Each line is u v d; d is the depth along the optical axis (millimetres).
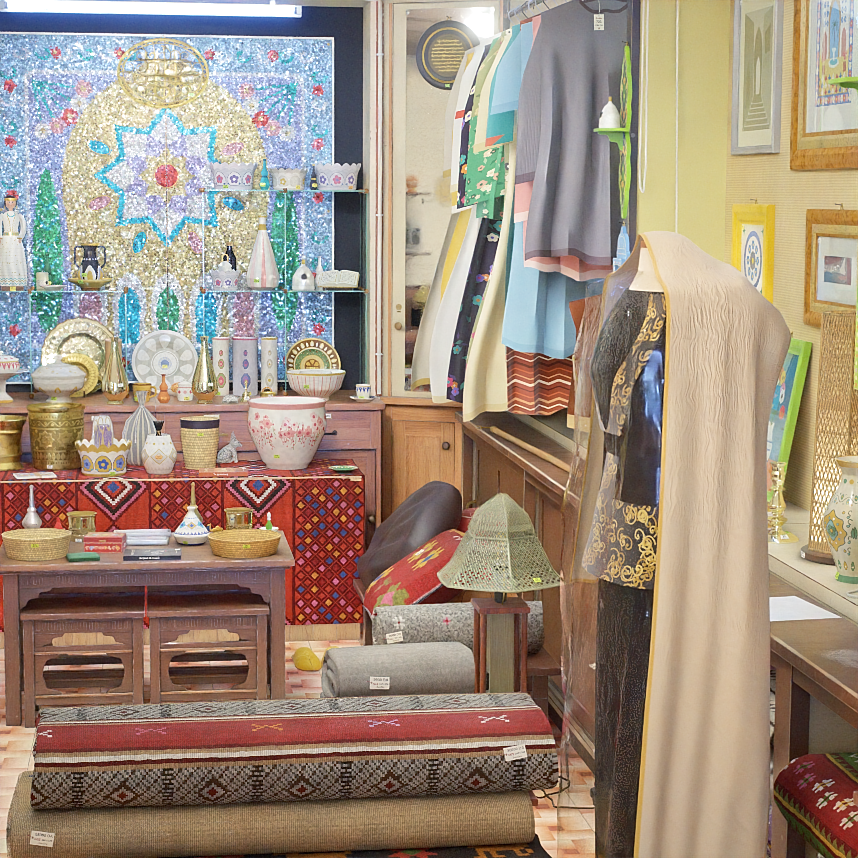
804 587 4605
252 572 6636
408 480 8634
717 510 3639
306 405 7854
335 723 4556
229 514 7002
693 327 3618
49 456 7857
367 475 8386
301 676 7282
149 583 6592
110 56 8552
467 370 7155
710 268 3711
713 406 3623
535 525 7067
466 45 8308
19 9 8197
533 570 5643
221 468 7843
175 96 8603
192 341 8748
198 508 7721
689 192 6289
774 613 4364
